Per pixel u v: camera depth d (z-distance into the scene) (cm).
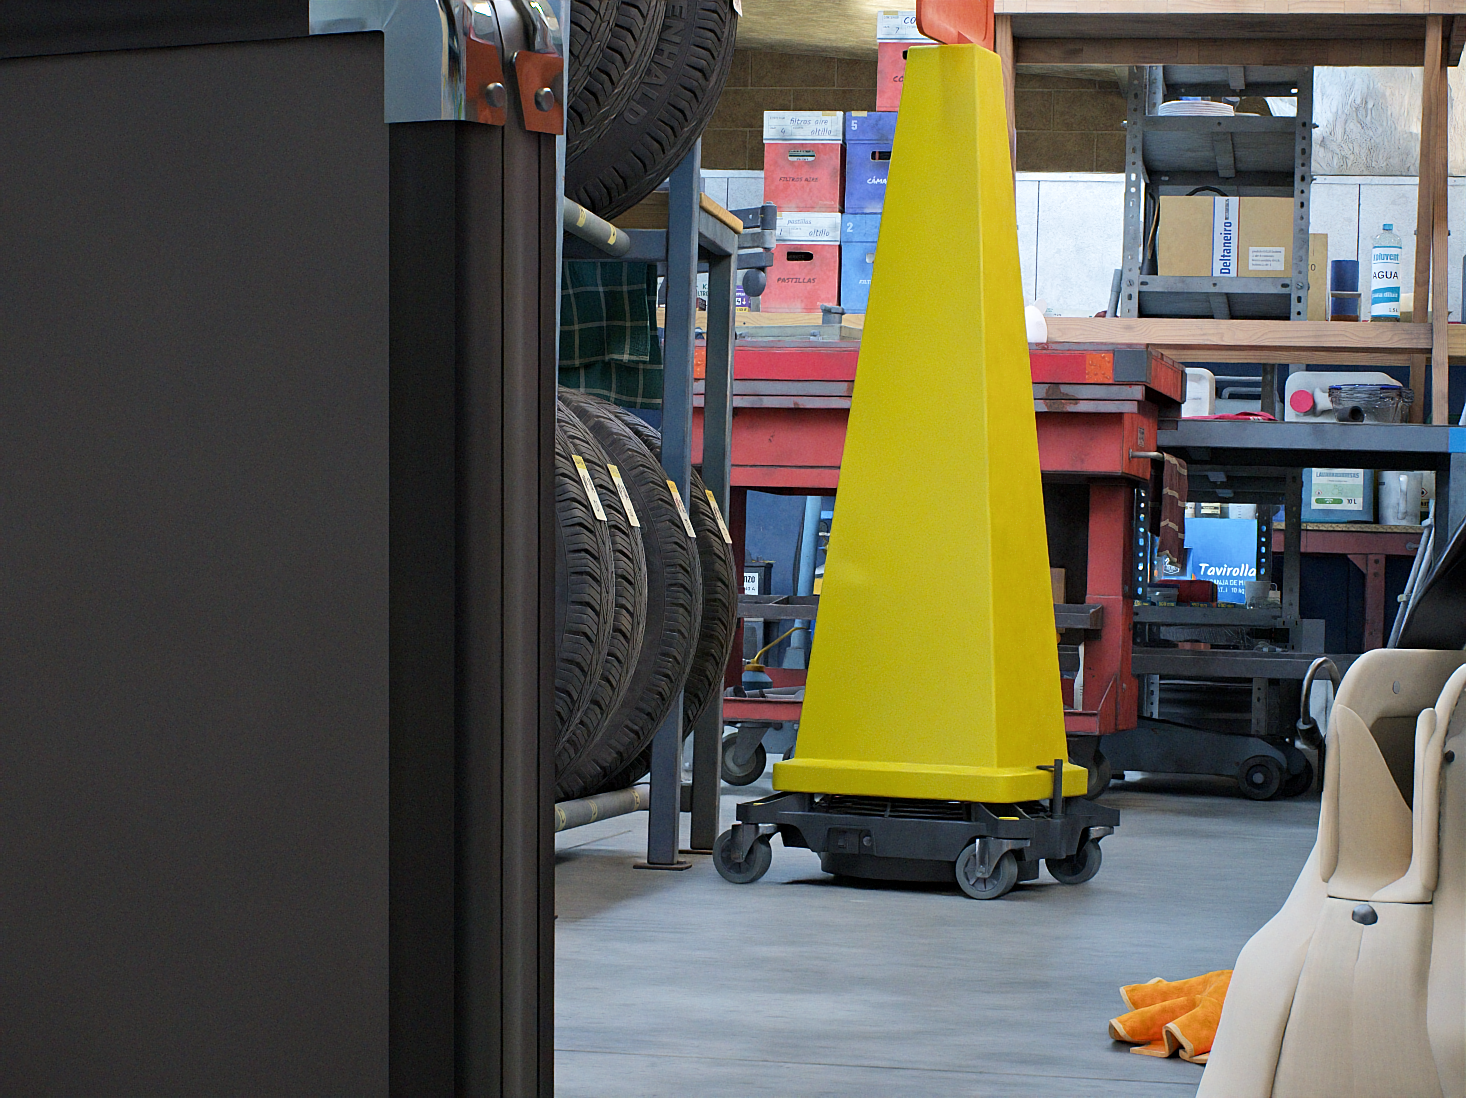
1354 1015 110.8
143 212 64.9
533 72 63.1
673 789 432.2
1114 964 327.3
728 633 447.4
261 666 63.8
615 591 377.5
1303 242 733.0
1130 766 674.8
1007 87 690.7
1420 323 681.4
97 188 65.5
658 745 432.6
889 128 1085.5
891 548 413.0
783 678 658.2
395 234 61.8
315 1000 63.3
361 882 62.7
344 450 62.7
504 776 62.9
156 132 64.7
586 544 360.0
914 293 416.2
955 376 412.5
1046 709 421.6
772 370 613.8
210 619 64.3
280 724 63.6
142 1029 65.4
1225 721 954.7
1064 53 737.5
